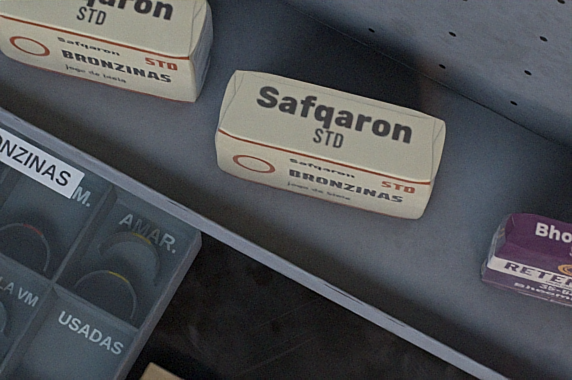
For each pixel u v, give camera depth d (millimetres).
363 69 706
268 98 636
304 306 905
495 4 604
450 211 685
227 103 636
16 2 648
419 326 668
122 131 693
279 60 706
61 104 697
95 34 644
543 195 688
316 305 905
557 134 687
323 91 638
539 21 598
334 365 894
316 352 896
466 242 680
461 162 692
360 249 678
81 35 646
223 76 703
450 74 690
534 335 668
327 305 905
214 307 903
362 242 679
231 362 893
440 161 692
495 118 700
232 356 894
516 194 688
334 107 636
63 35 651
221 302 904
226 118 633
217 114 697
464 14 627
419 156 630
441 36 658
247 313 903
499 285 667
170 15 647
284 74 704
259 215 682
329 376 892
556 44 608
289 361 894
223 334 898
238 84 638
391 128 633
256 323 901
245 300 905
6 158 892
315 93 638
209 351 895
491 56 650
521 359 664
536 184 690
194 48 644
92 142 691
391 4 655
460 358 648
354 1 672
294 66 705
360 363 895
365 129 633
